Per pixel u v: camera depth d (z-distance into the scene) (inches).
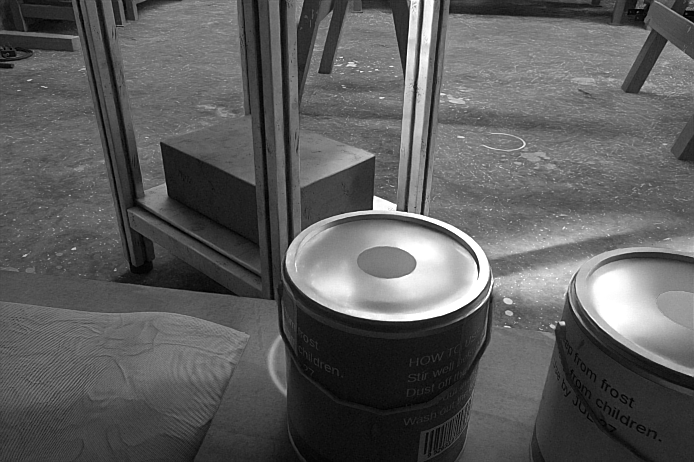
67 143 63.40
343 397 16.31
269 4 23.93
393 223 19.47
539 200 54.46
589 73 91.86
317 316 15.41
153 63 91.15
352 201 37.48
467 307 15.73
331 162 36.44
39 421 19.82
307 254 17.73
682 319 15.41
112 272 43.09
